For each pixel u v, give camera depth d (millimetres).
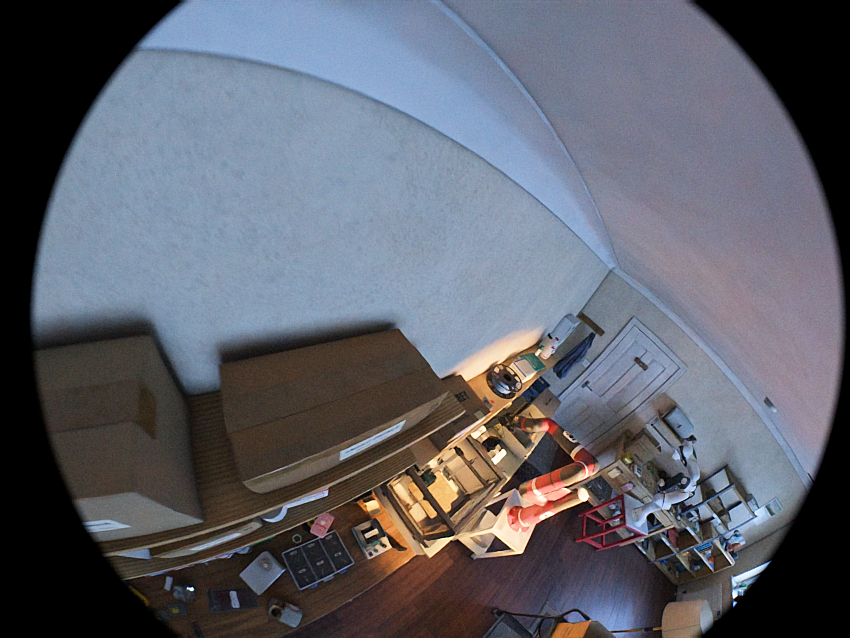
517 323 1061
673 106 77
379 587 1078
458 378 936
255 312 261
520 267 678
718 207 127
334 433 253
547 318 1473
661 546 1628
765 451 904
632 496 1747
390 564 754
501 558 1514
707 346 1547
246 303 244
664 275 676
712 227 166
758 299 170
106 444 63
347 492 497
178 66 54
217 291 207
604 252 1331
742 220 106
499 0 68
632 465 1858
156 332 168
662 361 1962
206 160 124
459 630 913
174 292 167
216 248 181
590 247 1056
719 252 194
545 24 75
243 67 91
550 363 1677
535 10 66
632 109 111
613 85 100
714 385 1498
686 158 113
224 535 233
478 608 1092
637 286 2100
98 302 96
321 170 207
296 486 243
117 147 55
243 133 132
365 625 805
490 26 98
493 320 828
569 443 1132
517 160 352
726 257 186
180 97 73
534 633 911
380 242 325
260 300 256
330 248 280
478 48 128
